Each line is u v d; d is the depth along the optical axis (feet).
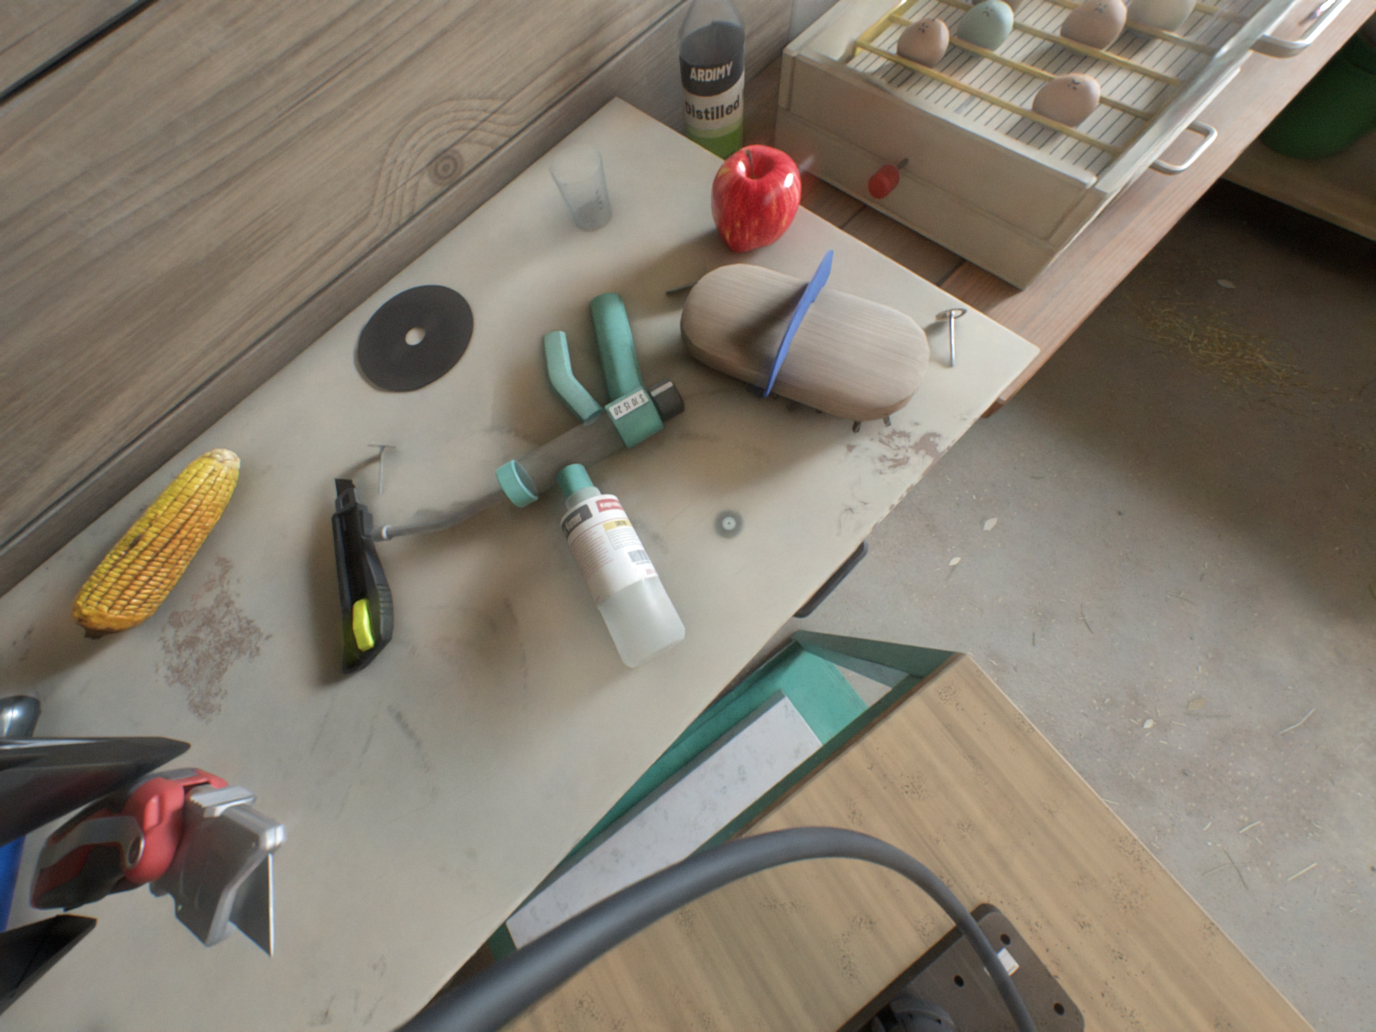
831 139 1.654
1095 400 3.958
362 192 1.318
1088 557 3.595
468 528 1.204
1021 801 0.999
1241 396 3.797
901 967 0.944
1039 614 3.519
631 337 1.251
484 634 1.111
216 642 1.204
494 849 0.966
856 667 1.888
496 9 1.250
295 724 1.110
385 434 1.335
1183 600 3.416
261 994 0.946
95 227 1.013
